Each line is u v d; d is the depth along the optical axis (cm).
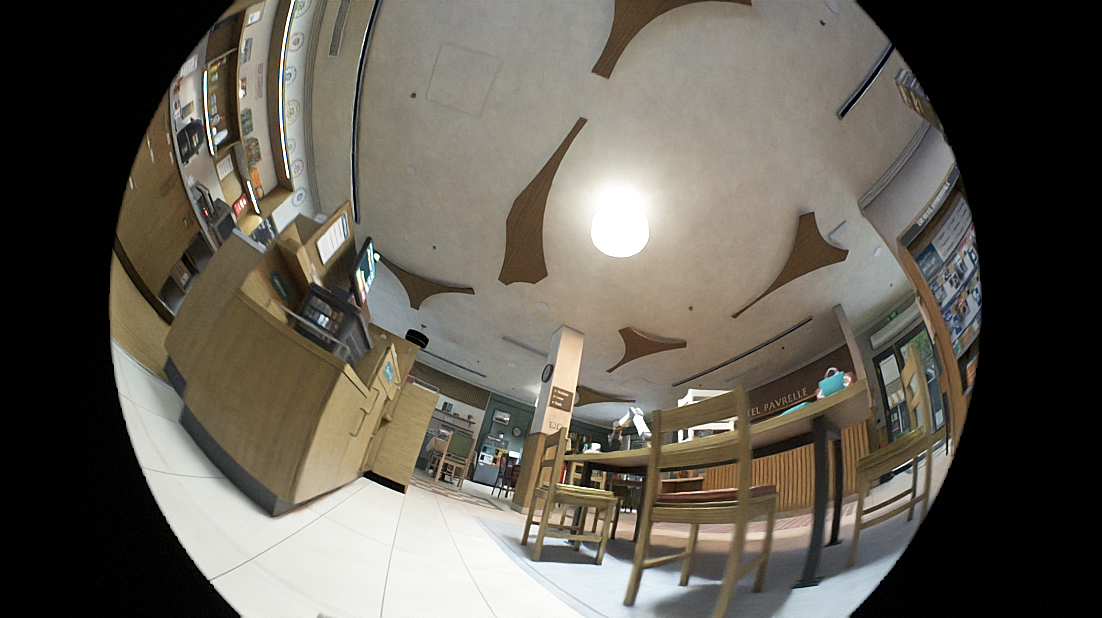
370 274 162.6
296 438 48.7
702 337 388.7
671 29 108.4
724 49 105.3
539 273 341.3
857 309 236.7
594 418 843.0
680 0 80.5
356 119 201.1
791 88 101.6
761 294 288.5
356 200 298.6
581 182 241.4
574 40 135.7
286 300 89.6
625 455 145.9
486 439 683.4
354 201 300.9
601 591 62.5
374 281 458.9
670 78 143.2
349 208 120.5
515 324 467.6
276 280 77.6
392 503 126.8
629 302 362.6
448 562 69.4
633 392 608.6
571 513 366.5
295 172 226.8
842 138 103.1
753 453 103.0
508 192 266.0
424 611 29.8
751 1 55.0
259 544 15.5
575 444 801.7
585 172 232.0
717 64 118.6
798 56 73.1
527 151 225.5
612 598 55.4
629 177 225.5
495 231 312.2
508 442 704.9
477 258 355.4
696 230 249.8
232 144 90.0
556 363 395.5
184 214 53.9
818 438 55.2
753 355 397.6
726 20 82.7
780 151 152.0
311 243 98.7
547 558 104.4
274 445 43.1
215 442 28.7
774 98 117.9
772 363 404.9
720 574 62.3
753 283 279.4
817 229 182.0
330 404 61.6
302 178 250.1
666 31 111.2
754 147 161.5
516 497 295.6
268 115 124.8
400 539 74.5
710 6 78.0
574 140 208.7
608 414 781.9
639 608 45.0
